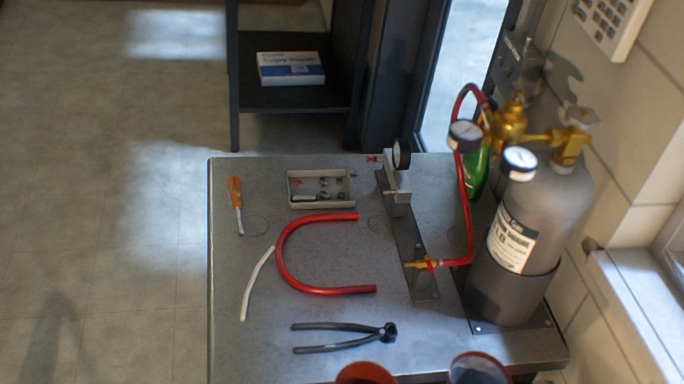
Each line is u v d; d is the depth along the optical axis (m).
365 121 2.844
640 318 0.960
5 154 2.673
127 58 3.314
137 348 2.062
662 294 1.001
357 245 1.294
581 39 1.116
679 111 0.881
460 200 1.431
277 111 2.720
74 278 2.240
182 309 2.193
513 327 1.177
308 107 2.740
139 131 2.882
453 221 1.377
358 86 2.695
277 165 1.451
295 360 1.080
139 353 2.049
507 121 0.891
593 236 1.099
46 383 1.940
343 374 0.923
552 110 1.223
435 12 2.311
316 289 1.181
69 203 2.505
